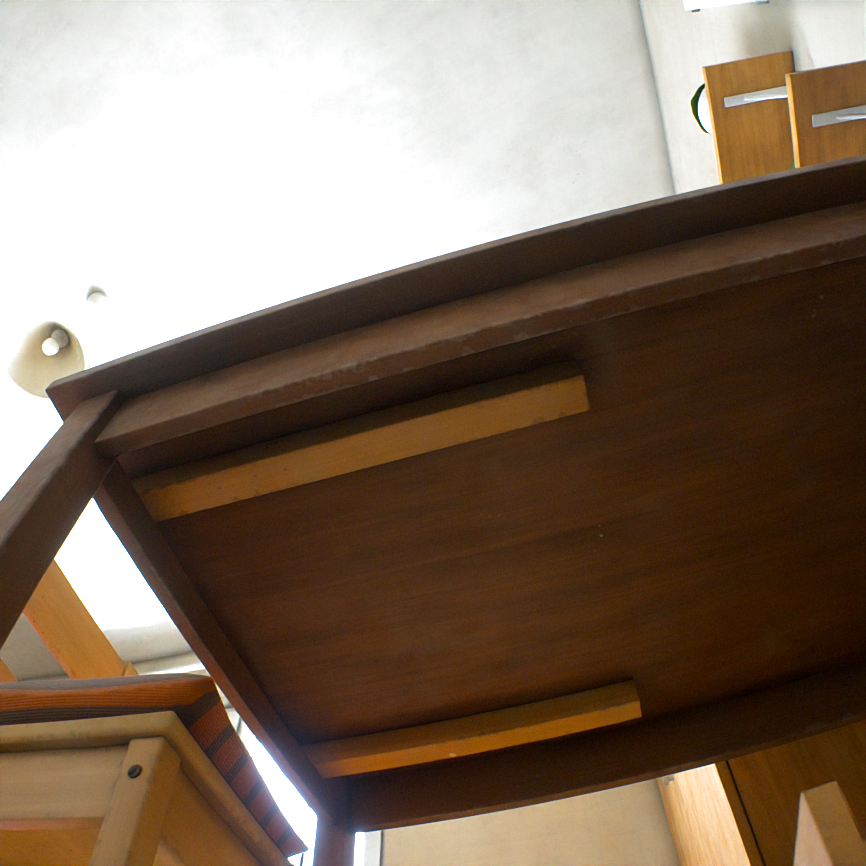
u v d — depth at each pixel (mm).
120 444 618
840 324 660
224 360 672
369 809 984
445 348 576
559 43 2062
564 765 959
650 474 751
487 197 2331
